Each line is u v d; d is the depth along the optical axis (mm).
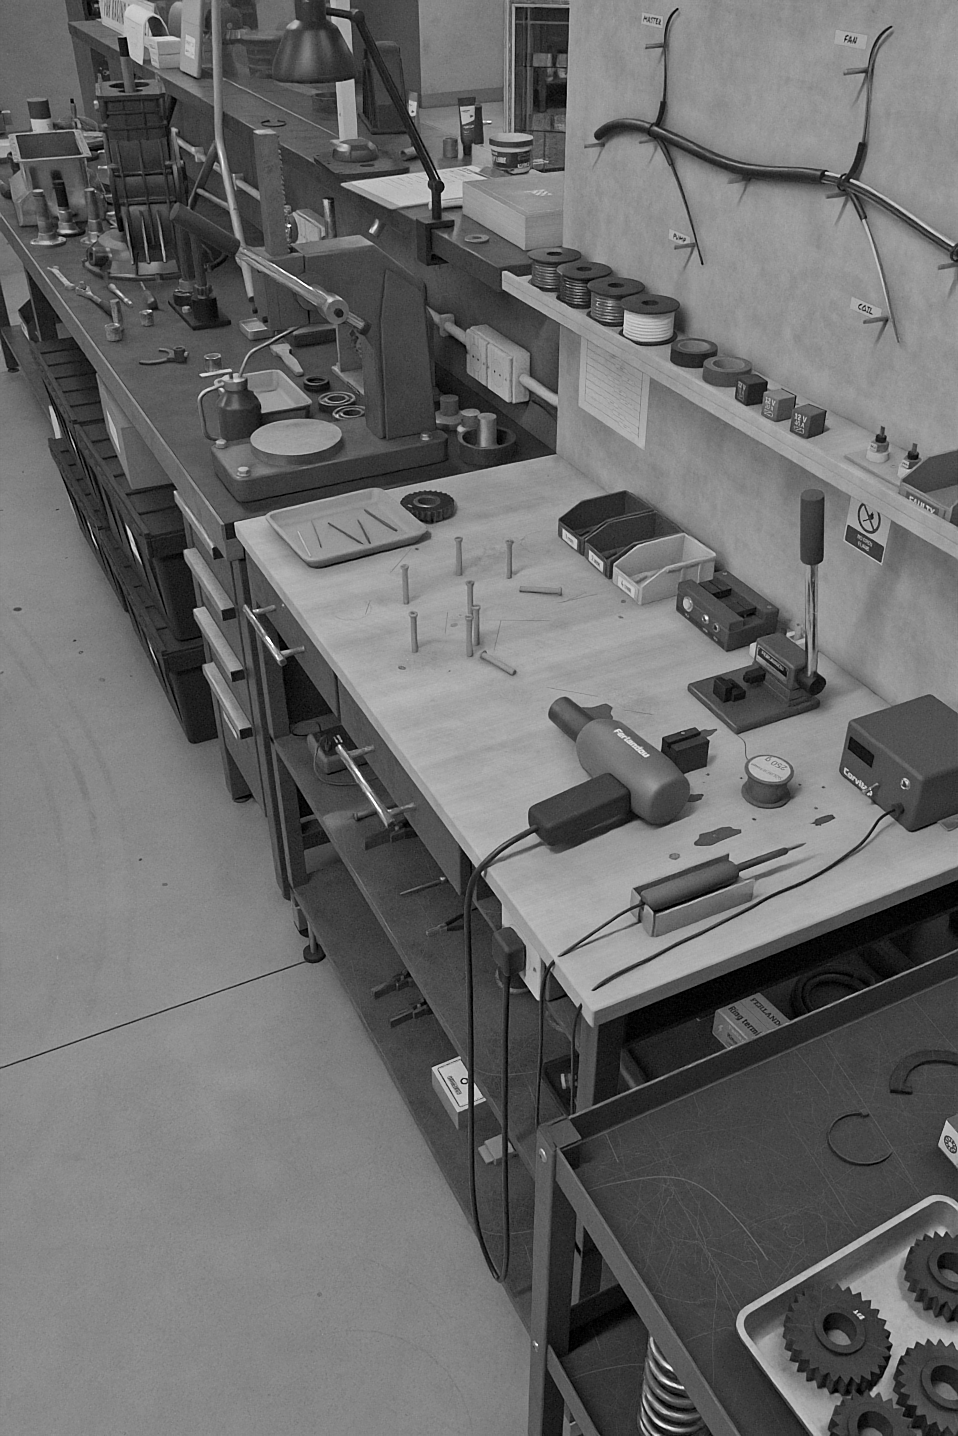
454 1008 1661
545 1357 1265
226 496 2102
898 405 1381
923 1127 1129
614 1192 1077
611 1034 1181
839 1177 1088
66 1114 2124
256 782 2461
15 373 4991
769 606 1631
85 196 3297
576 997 1165
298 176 3085
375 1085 2171
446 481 2052
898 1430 891
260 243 3365
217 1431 1705
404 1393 1745
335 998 2332
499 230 2145
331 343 2717
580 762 1398
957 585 1373
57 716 3072
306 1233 1943
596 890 1266
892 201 1302
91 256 3109
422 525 1876
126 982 2366
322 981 2366
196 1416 1721
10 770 2897
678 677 1580
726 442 1689
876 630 1514
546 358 2186
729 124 1511
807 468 1379
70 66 8381
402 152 2630
